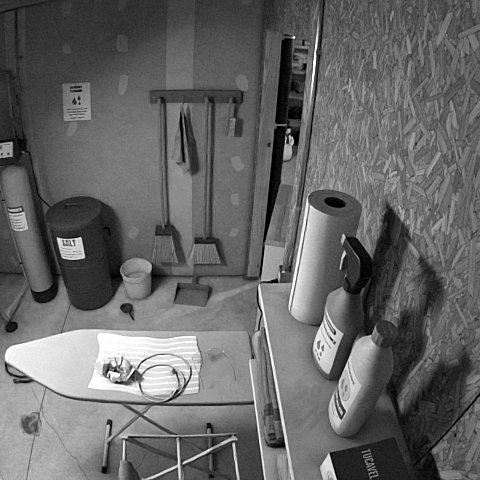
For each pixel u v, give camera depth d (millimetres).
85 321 2794
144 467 1865
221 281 3299
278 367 739
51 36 2078
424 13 513
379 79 739
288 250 1577
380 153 772
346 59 915
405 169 667
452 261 521
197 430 2116
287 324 840
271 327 831
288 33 1545
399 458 495
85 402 2192
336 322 647
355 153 913
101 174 2722
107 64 2262
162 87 2402
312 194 749
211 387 1411
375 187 807
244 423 2177
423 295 607
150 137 2600
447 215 535
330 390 692
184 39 2223
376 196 804
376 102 769
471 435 414
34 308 2844
